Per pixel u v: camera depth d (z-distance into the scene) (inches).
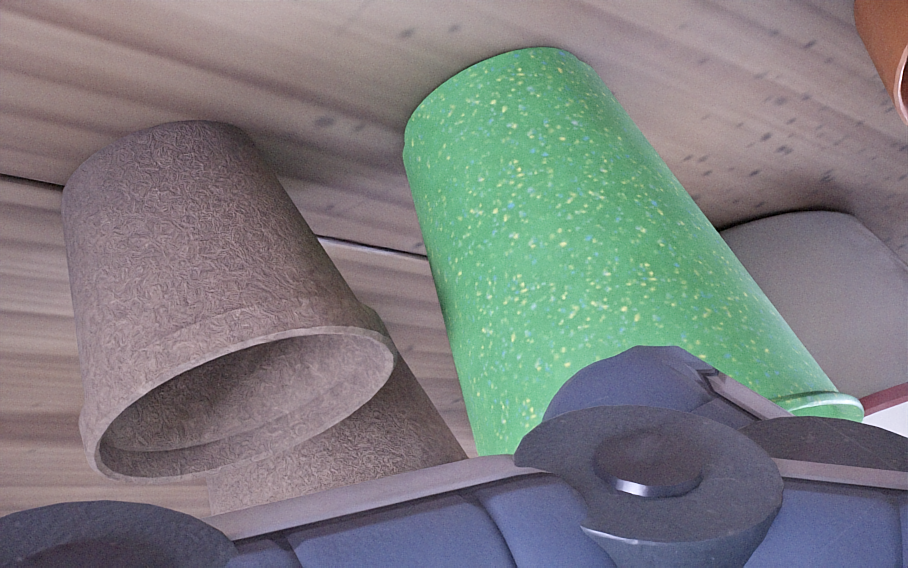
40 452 17.83
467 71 13.88
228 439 13.83
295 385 13.83
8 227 13.33
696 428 3.23
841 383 18.04
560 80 13.73
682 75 15.66
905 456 3.85
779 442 3.89
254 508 2.92
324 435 15.93
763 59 16.04
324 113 13.66
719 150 17.66
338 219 15.55
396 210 15.87
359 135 14.24
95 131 12.55
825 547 2.93
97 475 19.13
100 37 11.50
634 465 3.06
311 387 13.76
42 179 12.87
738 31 15.29
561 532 2.86
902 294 19.38
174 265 12.00
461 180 13.46
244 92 12.88
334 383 13.72
